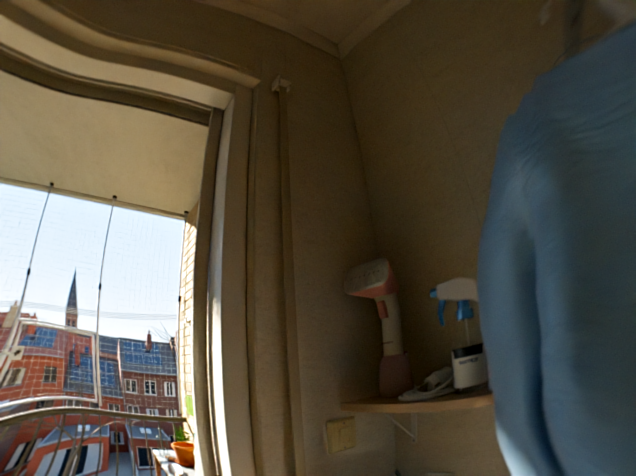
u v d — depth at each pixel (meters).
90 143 1.487
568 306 0.190
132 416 1.592
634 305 0.165
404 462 0.622
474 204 0.639
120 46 0.589
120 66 0.605
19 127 1.213
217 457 0.513
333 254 0.762
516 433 0.227
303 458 0.495
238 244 0.654
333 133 0.942
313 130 0.888
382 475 0.608
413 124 0.823
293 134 0.830
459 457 0.505
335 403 0.618
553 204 0.225
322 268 0.727
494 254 0.327
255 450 0.503
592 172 0.196
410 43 0.858
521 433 0.219
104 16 0.558
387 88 0.931
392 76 0.917
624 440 0.152
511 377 0.263
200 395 0.576
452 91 0.714
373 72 1.000
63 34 0.525
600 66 0.205
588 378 0.164
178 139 1.630
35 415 1.254
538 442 0.204
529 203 0.274
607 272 0.177
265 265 0.640
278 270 0.654
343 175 0.894
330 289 0.719
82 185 1.859
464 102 0.680
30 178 1.617
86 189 1.917
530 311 0.269
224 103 0.821
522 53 0.514
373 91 0.986
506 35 0.548
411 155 0.816
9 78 0.992
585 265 0.187
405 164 0.830
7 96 1.060
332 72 1.099
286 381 0.574
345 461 0.573
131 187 2.002
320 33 1.088
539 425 0.211
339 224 0.811
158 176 1.931
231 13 0.893
